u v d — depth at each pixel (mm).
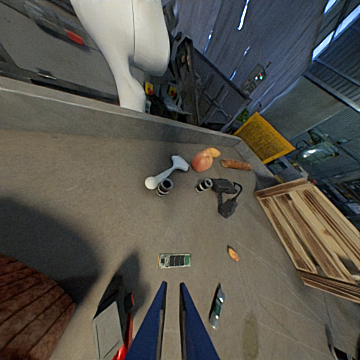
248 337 169
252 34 1836
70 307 98
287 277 293
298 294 279
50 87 580
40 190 137
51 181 148
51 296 93
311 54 3157
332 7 2251
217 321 149
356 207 3434
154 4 196
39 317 76
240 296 198
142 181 221
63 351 92
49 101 145
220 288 187
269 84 3445
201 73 1487
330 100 3438
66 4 686
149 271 150
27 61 457
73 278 115
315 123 3809
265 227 374
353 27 2870
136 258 150
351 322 334
